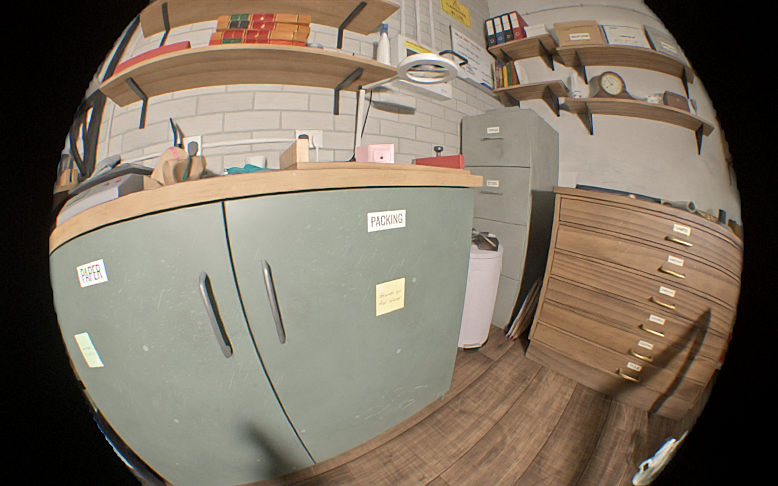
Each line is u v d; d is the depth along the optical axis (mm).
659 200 598
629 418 449
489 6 1296
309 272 383
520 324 1154
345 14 657
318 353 425
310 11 592
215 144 627
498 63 1313
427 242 540
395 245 485
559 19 885
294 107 787
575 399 698
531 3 980
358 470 534
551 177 1264
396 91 1045
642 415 412
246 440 341
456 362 1085
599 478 271
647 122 709
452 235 591
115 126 303
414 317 573
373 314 490
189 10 258
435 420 752
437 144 1291
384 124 1056
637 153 851
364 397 535
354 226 418
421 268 547
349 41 818
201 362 278
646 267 519
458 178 530
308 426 443
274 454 392
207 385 286
